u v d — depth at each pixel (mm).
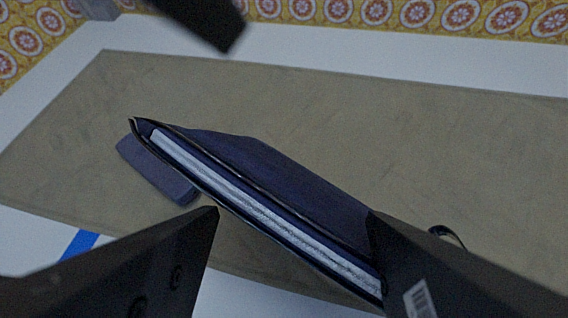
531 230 265
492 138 328
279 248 277
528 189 288
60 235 307
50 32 521
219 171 118
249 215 112
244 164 138
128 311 58
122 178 343
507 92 367
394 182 307
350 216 152
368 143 340
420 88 385
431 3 410
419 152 326
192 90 425
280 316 244
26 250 301
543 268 246
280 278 261
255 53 467
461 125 343
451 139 333
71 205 327
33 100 448
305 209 125
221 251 280
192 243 96
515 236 263
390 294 93
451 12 413
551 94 360
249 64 450
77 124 406
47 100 445
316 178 208
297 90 405
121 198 326
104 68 480
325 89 401
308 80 415
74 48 528
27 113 431
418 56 425
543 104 350
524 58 402
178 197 295
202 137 149
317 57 446
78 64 496
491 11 398
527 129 331
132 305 60
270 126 370
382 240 103
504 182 295
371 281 104
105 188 336
